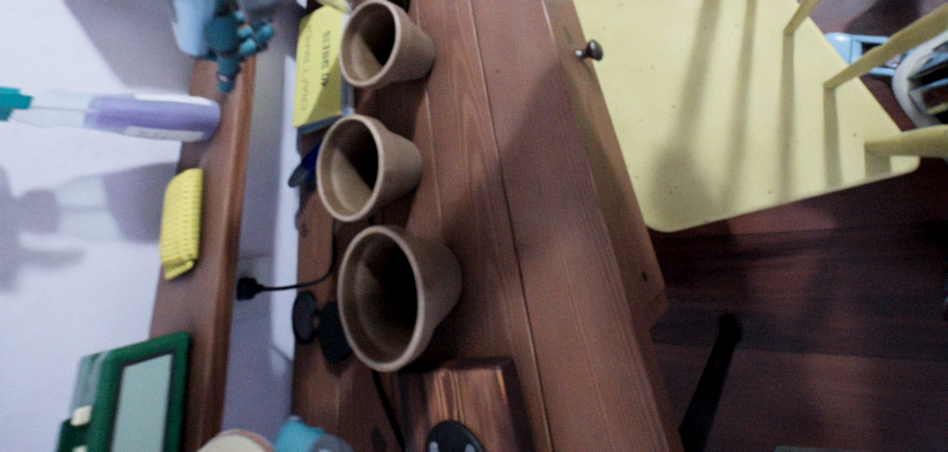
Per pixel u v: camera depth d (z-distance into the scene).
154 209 0.518
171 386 0.359
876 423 0.670
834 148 0.489
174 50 0.611
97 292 0.451
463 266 0.439
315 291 0.565
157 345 0.366
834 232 0.762
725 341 0.720
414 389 0.397
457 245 0.450
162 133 0.457
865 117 0.480
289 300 0.601
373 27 0.557
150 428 0.337
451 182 0.479
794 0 0.557
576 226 0.380
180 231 0.432
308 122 0.653
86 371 0.352
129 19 0.580
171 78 0.593
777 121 0.529
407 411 0.395
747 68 0.565
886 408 0.668
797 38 0.541
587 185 0.384
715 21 0.606
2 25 0.475
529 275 0.393
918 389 0.655
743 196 0.528
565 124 0.414
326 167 0.496
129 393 0.338
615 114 0.656
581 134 0.405
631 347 0.328
